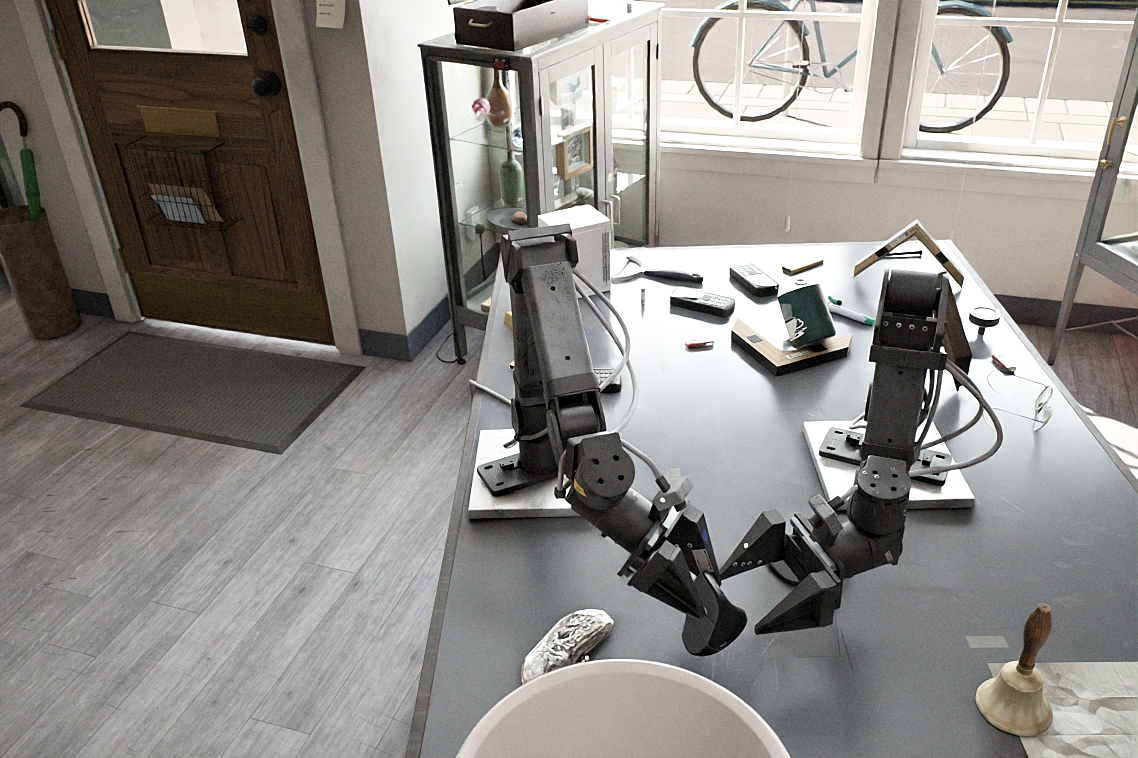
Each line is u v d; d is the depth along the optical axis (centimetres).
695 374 177.4
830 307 195.0
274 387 342.5
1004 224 346.9
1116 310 349.2
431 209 354.9
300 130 318.0
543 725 86.4
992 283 359.1
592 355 184.6
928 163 342.0
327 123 315.5
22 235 358.5
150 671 234.3
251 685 229.5
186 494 293.0
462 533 142.1
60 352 371.3
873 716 112.2
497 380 178.1
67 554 271.7
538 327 118.6
